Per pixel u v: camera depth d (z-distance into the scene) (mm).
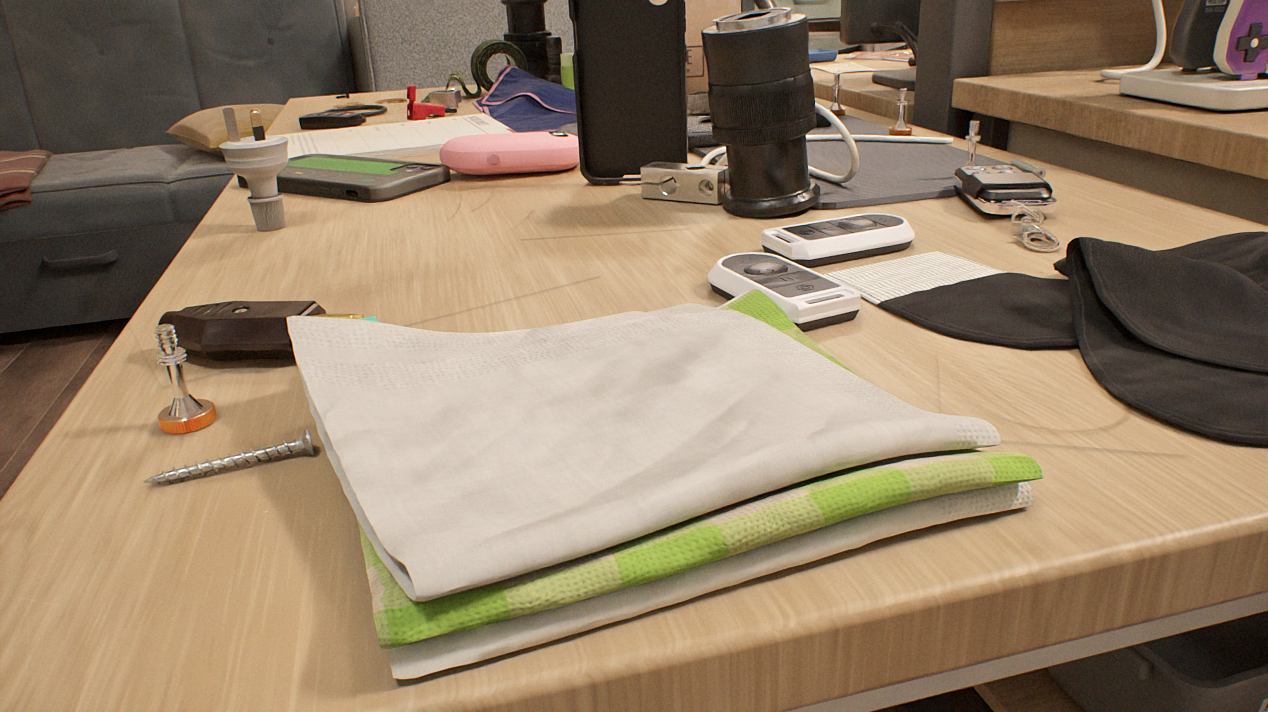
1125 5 823
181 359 312
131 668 208
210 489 280
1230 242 425
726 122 526
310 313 375
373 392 300
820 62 1225
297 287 460
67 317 2456
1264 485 258
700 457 256
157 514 268
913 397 318
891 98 901
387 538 219
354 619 221
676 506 218
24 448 1926
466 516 232
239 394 344
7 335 2568
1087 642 303
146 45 2848
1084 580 232
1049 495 258
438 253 505
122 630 220
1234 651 921
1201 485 259
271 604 227
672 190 598
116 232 2409
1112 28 828
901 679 228
